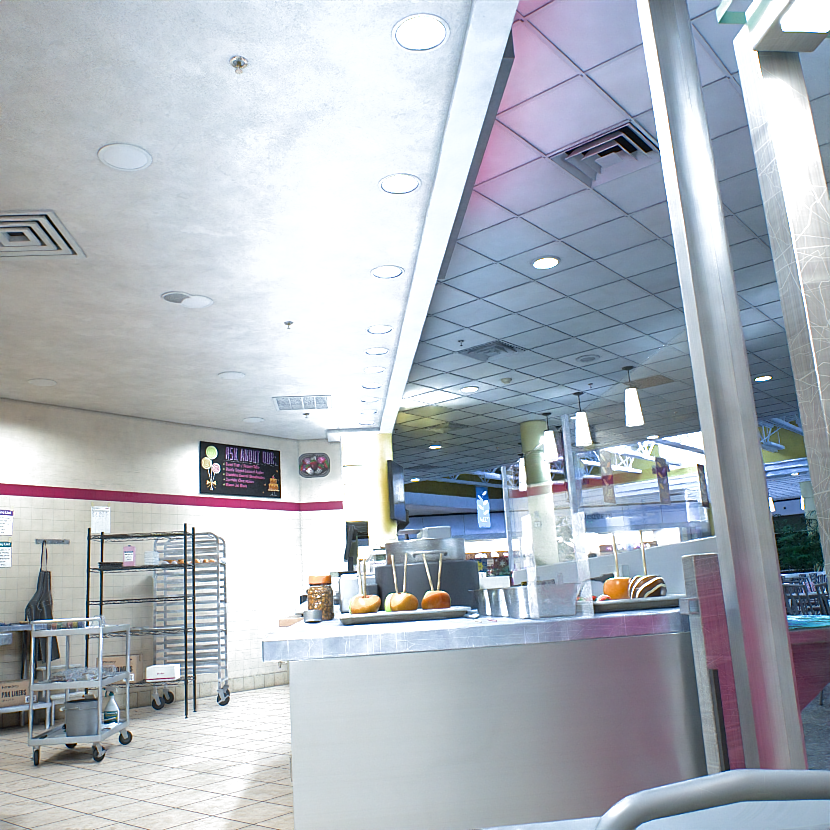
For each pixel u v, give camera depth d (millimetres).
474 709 1433
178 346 6543
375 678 1430
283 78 3274
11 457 7669
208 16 2893
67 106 3351
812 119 414
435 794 1395
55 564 7804
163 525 8816
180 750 5536
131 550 7544
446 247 5208
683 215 1611
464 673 1445
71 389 7577
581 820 344
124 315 5781
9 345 6245
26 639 7375
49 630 5359
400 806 1385
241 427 9655
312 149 3812
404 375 7668
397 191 4283
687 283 1600
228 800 4020
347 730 1406
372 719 1414
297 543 10259
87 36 2947
